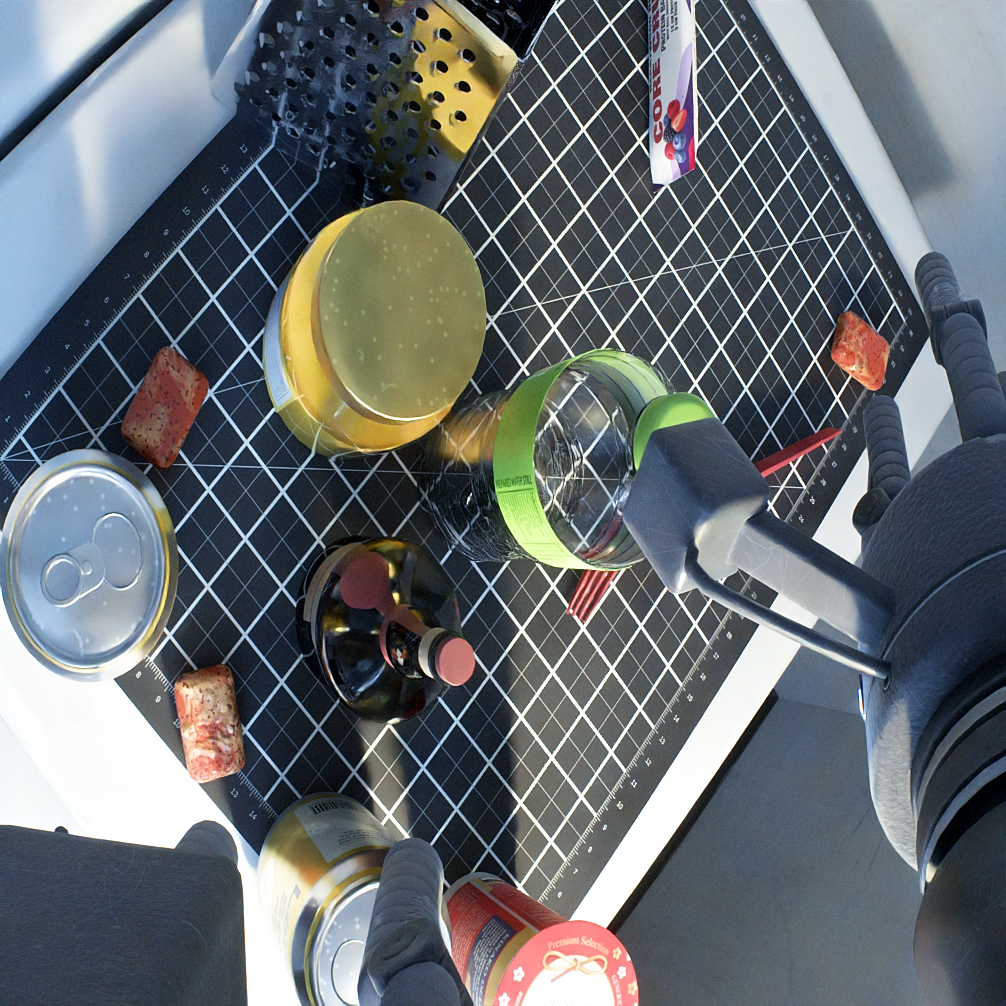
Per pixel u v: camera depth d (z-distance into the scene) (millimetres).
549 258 524
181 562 449
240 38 412
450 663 326
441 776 496
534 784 515
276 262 468
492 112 377
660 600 546
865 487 610
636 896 1472
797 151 591
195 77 457
